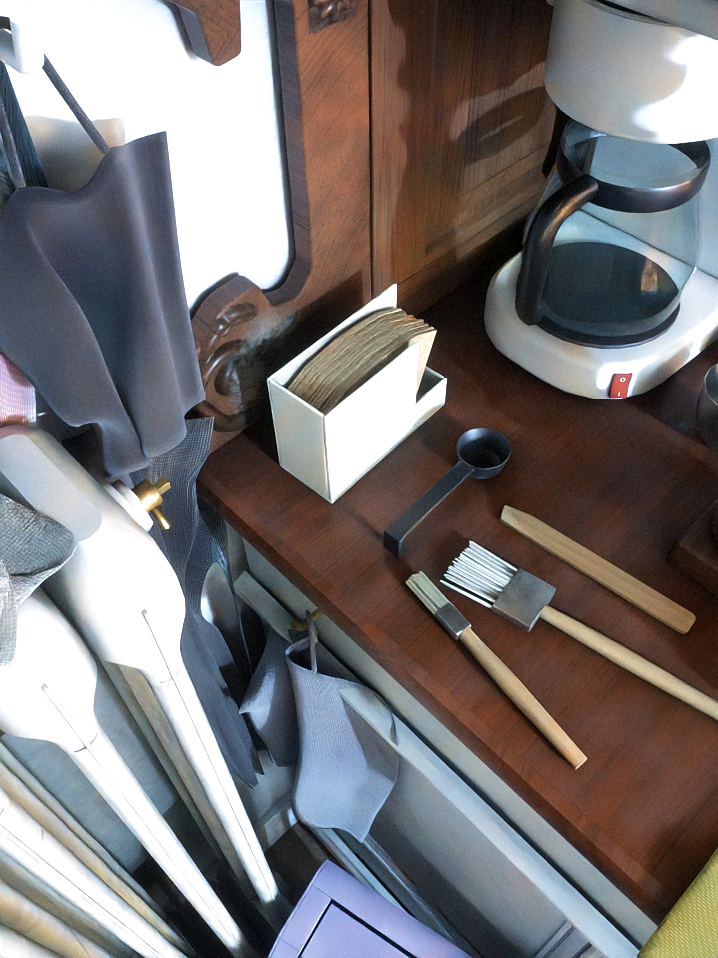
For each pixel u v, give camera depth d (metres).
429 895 1.010
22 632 0.350
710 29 0.404
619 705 0.483
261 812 1.231
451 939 1.015
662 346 0.606
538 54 0.615
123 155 0.363
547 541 0.549
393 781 0.783
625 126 0.474
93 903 0.523
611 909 0.564
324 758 0.768
